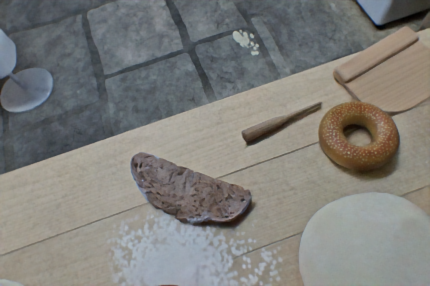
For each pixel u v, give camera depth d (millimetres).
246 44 1695
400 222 338
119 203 441
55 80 1722
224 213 406
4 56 1411
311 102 480
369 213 347
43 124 1604
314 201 414
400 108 453
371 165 399
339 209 361
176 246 406
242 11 1809
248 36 1718
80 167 472
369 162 397
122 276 398
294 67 1598
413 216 344
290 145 453
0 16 2011
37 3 2025
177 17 1842
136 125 1543
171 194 424
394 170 421
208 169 449
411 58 484
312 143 451
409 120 450
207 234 410
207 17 1815
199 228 413
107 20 1887
